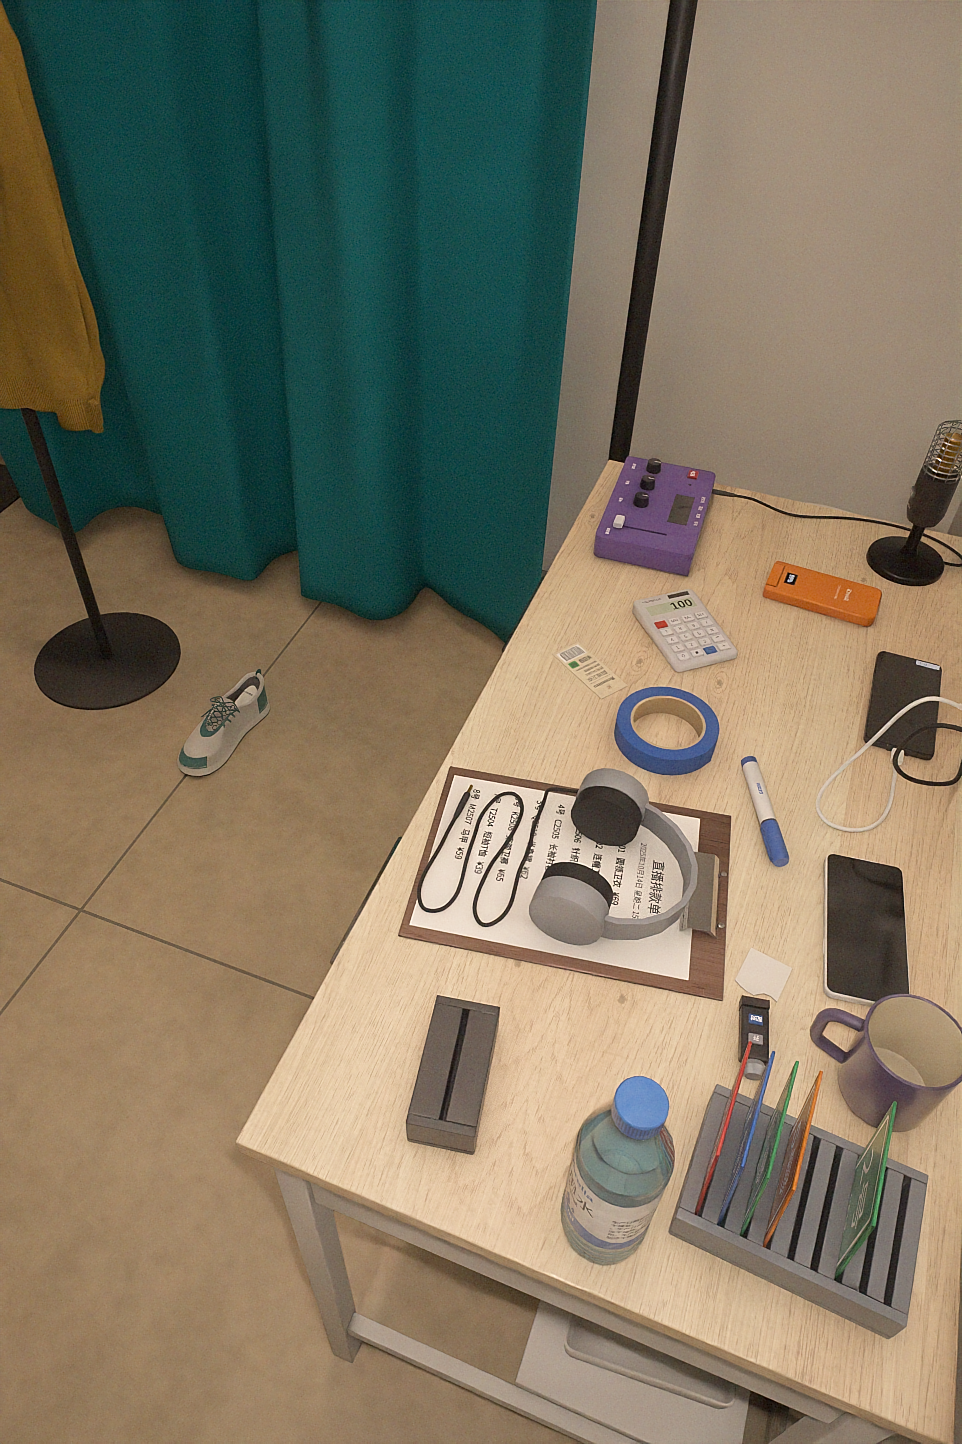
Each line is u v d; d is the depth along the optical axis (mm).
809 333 1830
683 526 1345
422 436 2094
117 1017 1679
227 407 2106
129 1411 1300
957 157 1572
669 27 1396
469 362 1919
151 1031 1663
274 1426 1292
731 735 1128
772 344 1868
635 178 1762
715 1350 718
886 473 1953
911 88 1535
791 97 1599
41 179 1408
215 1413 1300
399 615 2416
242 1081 1608
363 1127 814
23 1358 1338
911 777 1042
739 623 1263
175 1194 1486
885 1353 711
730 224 1756
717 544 1379
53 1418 1293
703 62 1610
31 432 1856
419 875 982
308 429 2045
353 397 1903
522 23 1539
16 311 1599
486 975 912
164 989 1717
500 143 1647
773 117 1626
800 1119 737
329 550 2243
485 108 1603
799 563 1353
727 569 1340
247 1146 802
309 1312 1383
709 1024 883
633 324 1693
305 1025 874
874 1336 718
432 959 922
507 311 1842
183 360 2050
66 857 1903
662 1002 897
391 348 1851
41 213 1438
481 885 971
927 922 962
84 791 2016
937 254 1671
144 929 1798
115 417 2423
